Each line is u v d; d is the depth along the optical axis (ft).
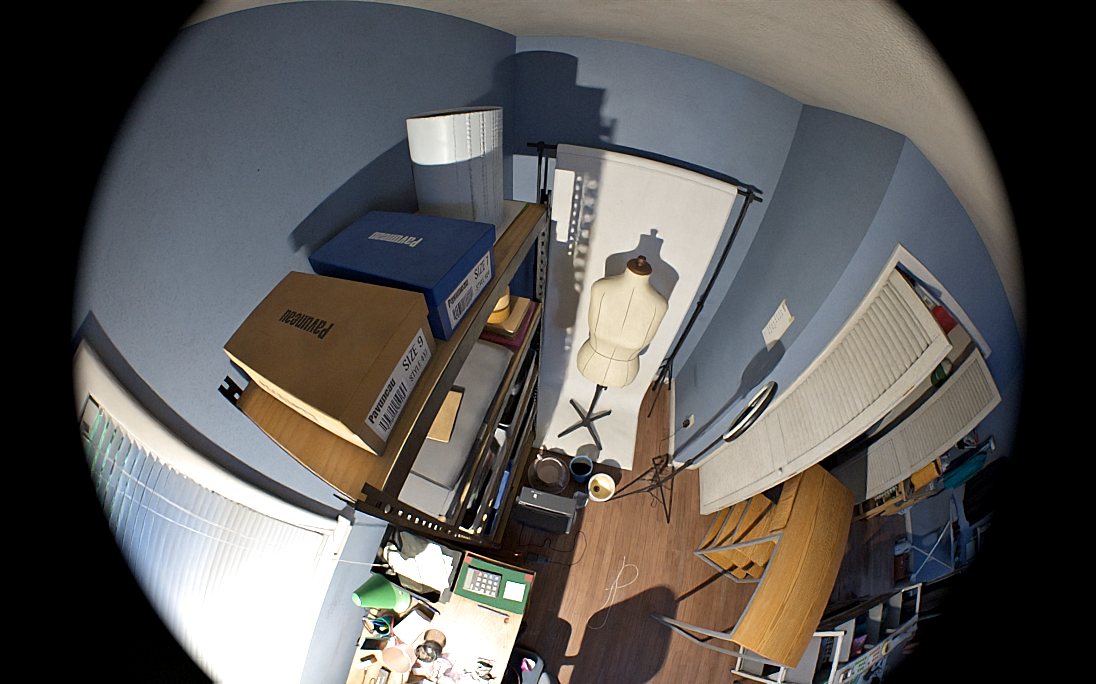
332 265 1.382
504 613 2.747
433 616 2.567
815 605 1.784
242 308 1.130
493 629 2.561
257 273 1.200
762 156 3.563
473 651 2.281
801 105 2.590
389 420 1.122
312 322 1.064
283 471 1.533
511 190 5.370
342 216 1.825
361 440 0.943
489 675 2.034
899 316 1.766
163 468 0.477
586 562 5.115
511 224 2.478
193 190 0.568
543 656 3.562
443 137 1.605
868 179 1.607
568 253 5.383
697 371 6.633
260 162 0.949
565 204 4.701
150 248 0.391
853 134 1.658
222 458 0.962
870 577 3.052
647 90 3.473
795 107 2.673
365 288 1.233
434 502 2.073
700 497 6.022
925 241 1.313
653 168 3.871
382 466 1.052
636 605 4.381
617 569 4.993
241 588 0.761
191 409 0.757
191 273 0.708
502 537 5.182
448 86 2.406
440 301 1.341
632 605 4.387
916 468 2.582
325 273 1.468
